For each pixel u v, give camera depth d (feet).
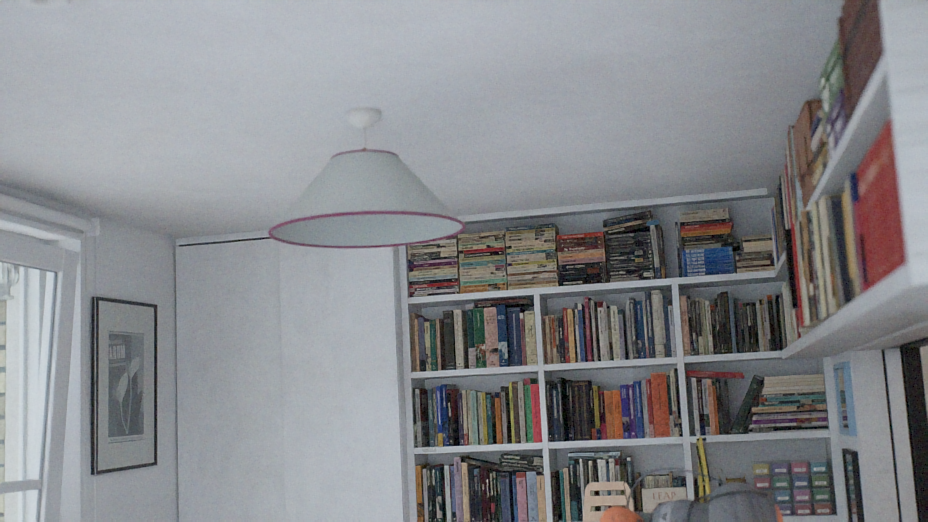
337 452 14.397
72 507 12.658
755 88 9.414
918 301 5.857
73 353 12.908
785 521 13.313
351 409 14.441
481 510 14.197
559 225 15.156
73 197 12.439
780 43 8.255
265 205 13.424
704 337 13.873
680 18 7.616
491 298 14.655
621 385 13.985
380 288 14.592
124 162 10.933
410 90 8.988
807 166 9.104
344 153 9.248
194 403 15.013
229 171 11.539
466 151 11.167
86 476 12.810
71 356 12.909
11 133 9.688
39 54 7.713
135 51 7.747
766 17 7.679
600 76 8.859
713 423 13.672
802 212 8.692
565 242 14.415
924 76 5.055
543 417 14.149
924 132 5.024
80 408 12.798
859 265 6.637
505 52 8.155
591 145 11.170
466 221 14.759
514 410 14.265
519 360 14.420
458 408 14.477
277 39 7.644
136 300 14.268
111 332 13.448
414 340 14.742
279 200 13.165
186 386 15.073
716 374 13.778
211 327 15.099
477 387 15.133
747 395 13.625
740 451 14.223
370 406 14.404
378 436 14.333
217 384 14.971
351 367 14.516
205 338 15.099
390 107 9.452
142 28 7.310
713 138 11.125
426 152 11.127
